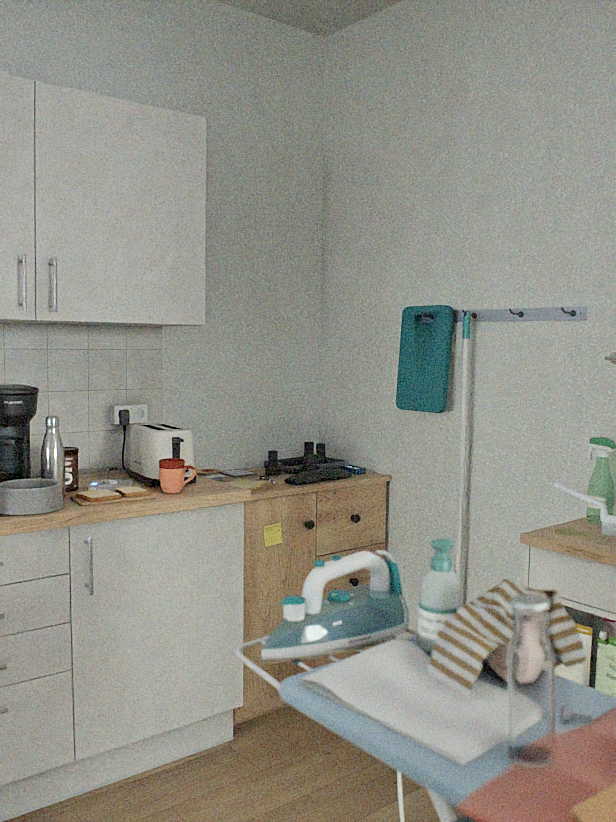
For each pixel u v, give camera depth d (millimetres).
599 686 2058
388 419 3093
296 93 3227
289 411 3333
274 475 3044
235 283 3108
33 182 2241
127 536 2250
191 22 2889
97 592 2203
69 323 2594
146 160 2464
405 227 2973
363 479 2982
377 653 1139
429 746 908
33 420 2620
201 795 2290
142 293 2493
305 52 3240
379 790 2331
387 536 3126
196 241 2604
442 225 2824
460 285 2770
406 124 2943
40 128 2241
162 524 2322
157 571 2323
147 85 2797
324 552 2897
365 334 3179
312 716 1011
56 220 2294
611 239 2298
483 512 2731
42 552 2091
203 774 2407
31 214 2245
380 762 2493
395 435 3066
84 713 2203
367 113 3111
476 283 2712
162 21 2813
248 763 2477
